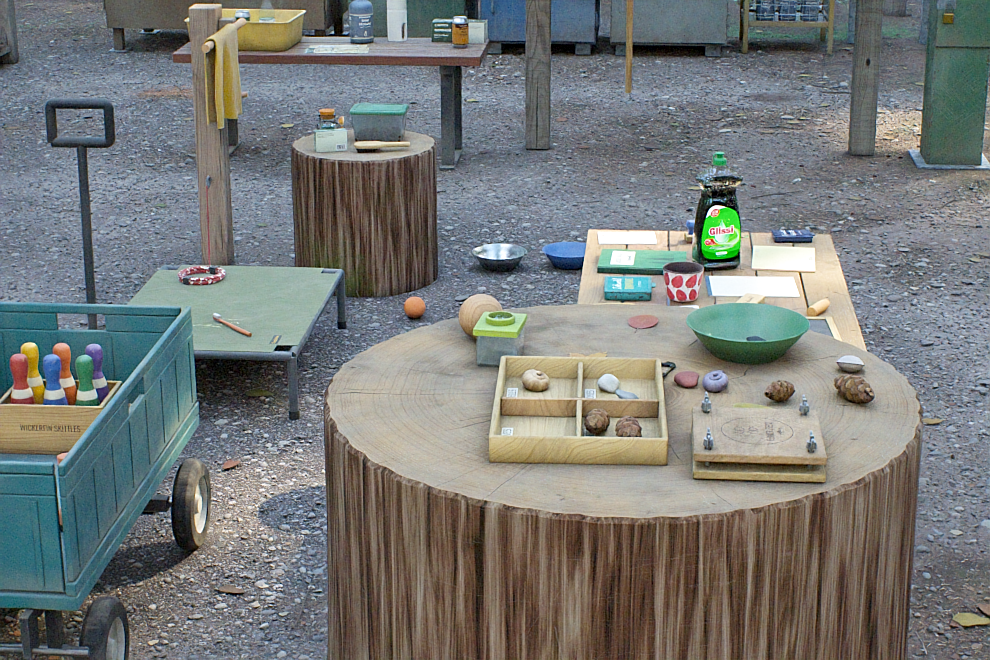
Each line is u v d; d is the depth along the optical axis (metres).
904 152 7.595
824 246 4.380
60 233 6.474
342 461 2.667
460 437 2.649
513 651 2.482
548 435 2.639
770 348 2.900
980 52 7.191
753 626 2.463
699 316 3.030
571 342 3.047
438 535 2.491
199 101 5.871
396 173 5.632
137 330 3.977
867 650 2.617
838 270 4.191
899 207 6.751
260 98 8.732
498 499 2.440
